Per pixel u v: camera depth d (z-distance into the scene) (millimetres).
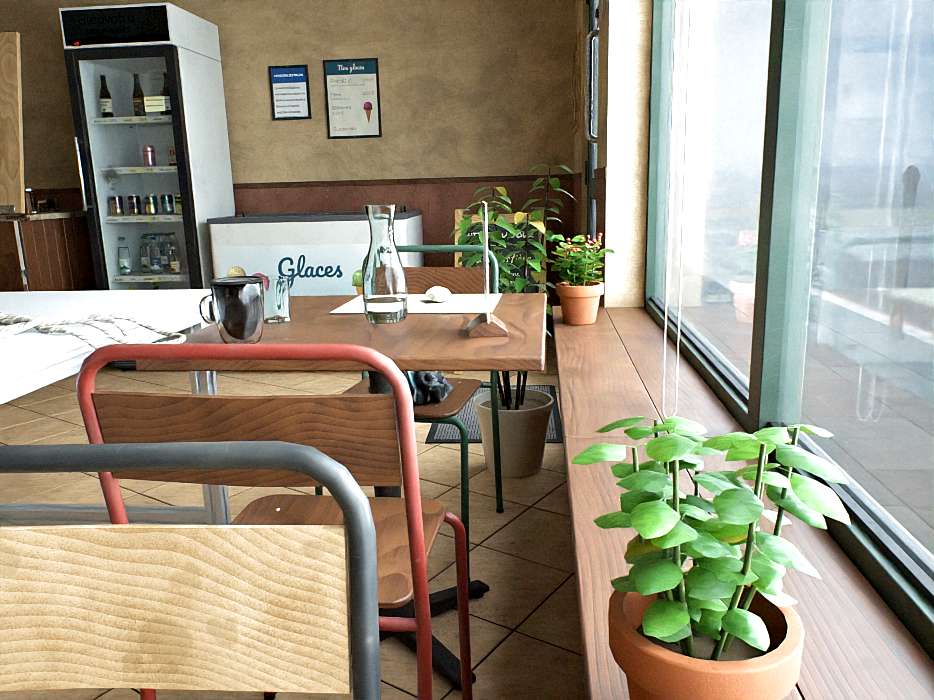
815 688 580
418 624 1005
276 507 1351
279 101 4478
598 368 1580
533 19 4249
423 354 1231
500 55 4309
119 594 561
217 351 884
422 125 4438
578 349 1762
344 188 4564
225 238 4018
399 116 4439
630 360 1643
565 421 1239
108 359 907
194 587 555
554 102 4339
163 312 1569
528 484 2566
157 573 557
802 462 397
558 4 4219
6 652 563
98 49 3877
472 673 1541
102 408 939
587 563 779
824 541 812
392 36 4341
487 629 1741
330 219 3941
